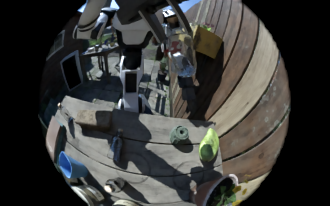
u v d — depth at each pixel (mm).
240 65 225
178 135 229
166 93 1684
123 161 184
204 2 323
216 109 384
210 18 357
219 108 374
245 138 172
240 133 204
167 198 122
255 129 139
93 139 192
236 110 251
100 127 204
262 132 104
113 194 89
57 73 629
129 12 51
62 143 98
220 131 322
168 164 209
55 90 683
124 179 144
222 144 282
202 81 559
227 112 303
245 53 179
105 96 1290
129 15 59
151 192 133
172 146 254
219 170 196
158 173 184
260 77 129
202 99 533
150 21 70
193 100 663
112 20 234
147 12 60
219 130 331
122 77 506
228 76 309
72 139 145
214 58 396
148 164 198
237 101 251
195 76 677
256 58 127
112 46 1240
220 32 307
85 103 267
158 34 85
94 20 76
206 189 92
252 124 158
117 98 1331
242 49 189
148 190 136
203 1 329
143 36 360
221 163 218
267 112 98
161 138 266
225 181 92
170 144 268
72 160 66
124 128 258
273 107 72
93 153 161
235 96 265
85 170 95
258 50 102
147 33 356
